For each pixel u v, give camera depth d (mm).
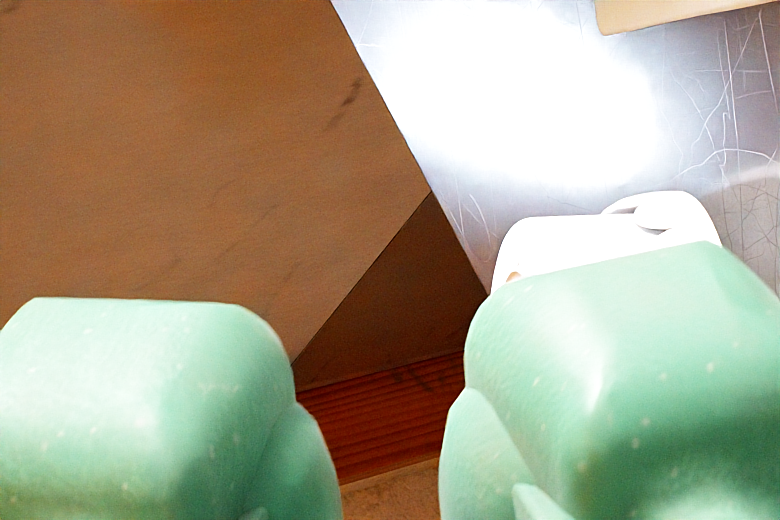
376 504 1860
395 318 1727
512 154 595
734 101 519
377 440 1805
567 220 506
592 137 565
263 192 1373
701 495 90
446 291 1726
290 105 1274
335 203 1448
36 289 1343
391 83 637
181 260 1411
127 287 1409
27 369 93
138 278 1404
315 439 98
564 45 568
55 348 94
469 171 613
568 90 570
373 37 640
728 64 518
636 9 532
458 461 97
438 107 619
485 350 96
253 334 97
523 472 94
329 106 1302
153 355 93
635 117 550
